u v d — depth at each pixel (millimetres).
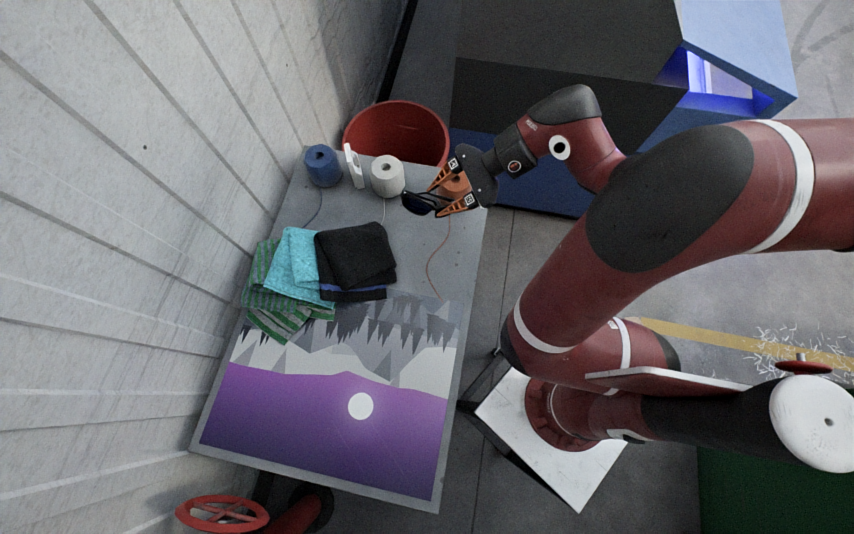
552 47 1085
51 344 564
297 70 1144
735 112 1169
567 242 380
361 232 998
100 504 714
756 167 232
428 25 2550
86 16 526
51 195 516
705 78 1525
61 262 556
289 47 1069
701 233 254
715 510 1440
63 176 536
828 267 1874
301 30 1124
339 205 1080
